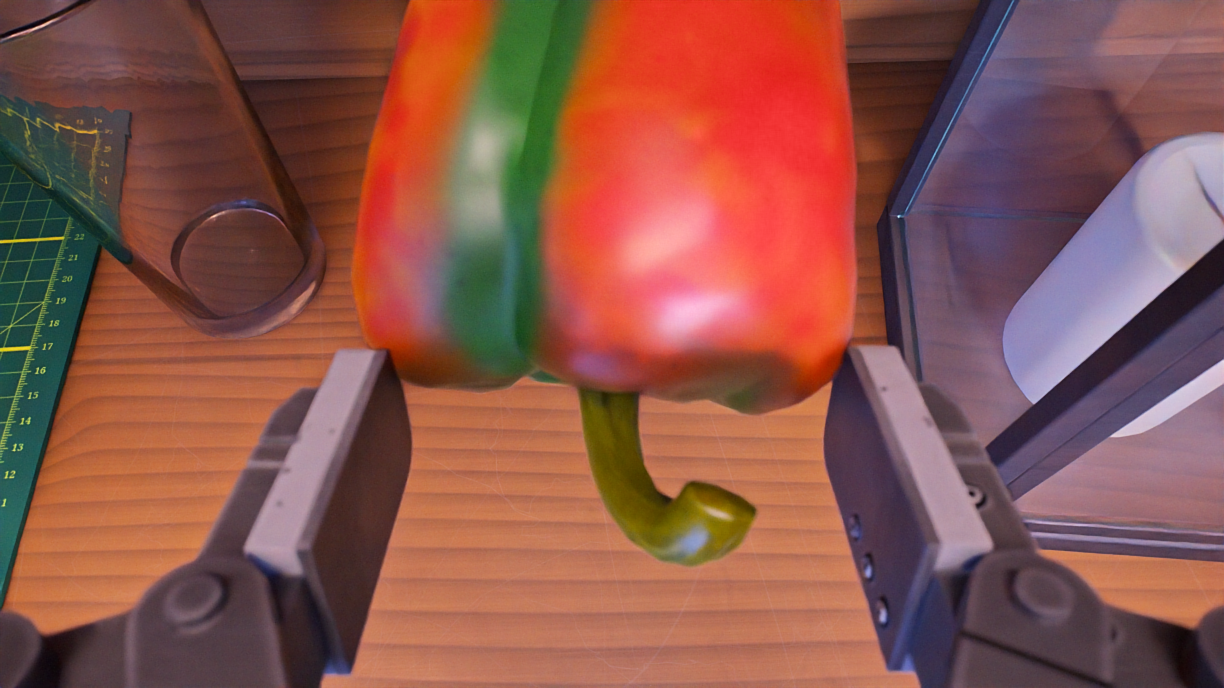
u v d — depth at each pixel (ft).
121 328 1.030
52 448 0.955
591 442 0.378
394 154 0.345
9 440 0.949
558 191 0.312
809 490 0.924
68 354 1.003
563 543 0.898
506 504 0.919
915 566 0.281
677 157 0.304
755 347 0.316
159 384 0.993
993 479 0.312
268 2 1.105
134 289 1.058
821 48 0.346
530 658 0.842
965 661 0.231
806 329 0.323
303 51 1.182
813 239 0.318
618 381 0.318
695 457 0.944
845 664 0.837
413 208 0.335
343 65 1.207
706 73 0.311
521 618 0.861
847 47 1.208
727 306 0.305
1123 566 0.882
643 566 0.886
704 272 0.301
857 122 1.183
